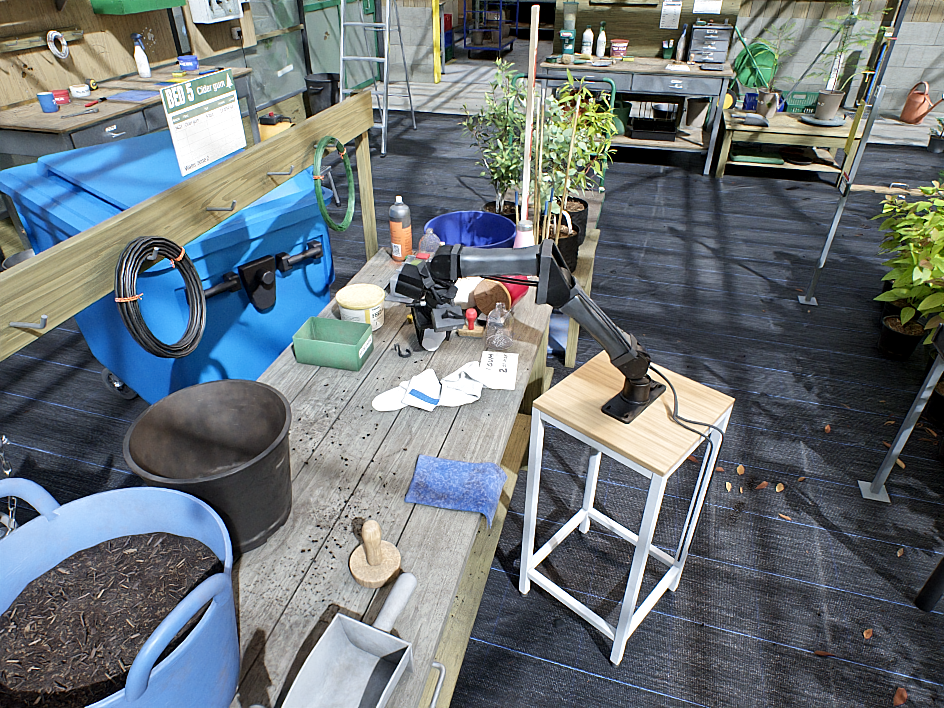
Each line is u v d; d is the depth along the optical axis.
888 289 3.378
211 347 1.901
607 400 1.513
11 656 0.748
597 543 2.103
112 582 0.825
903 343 2.952
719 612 1.890
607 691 1.692
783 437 2.545
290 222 1.898
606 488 2.310
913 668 1.747
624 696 1.681
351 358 1.489
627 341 1.388
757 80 6.892
